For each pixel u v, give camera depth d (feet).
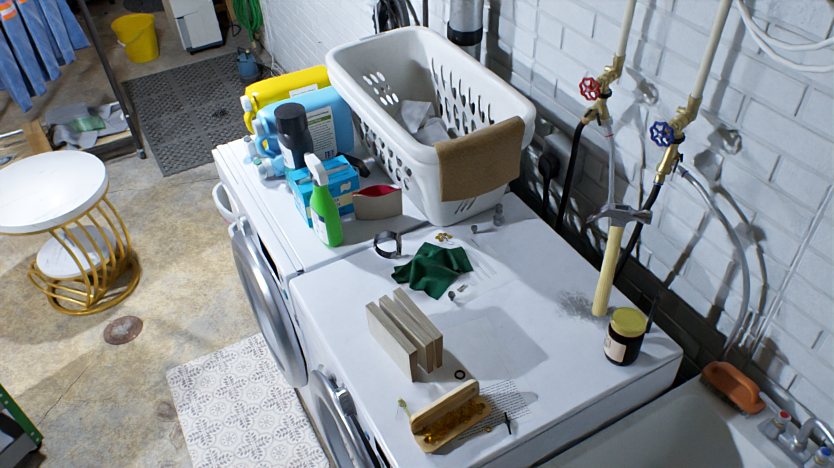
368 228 6.077
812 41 3.853
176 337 9.407
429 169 5.295
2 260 10.709
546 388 4.748
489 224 6.055
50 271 9.417
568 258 5.698
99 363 9.122
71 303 9.963
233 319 9.613
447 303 5.371
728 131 4.605
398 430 4.545
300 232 6.071
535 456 4.747
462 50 6.386
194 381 8.798
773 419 4.839
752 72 4.268
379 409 4.671
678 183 5.214
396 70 6.928
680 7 4.581
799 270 4.502
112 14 17.494
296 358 6.689
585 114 5.314
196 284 10.157
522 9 6.193
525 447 4.563
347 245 5.921
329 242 5.845
